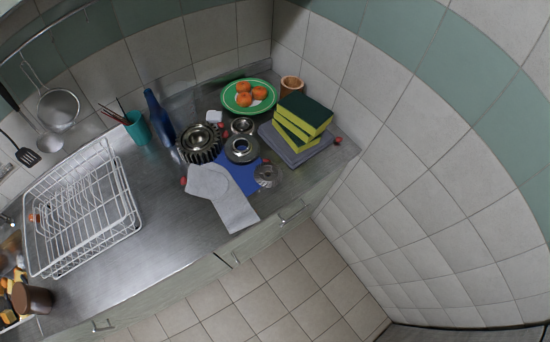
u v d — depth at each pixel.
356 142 0.765
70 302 0.438
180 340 1.051
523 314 0.244
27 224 0.542
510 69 0.209
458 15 0.254
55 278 0.448
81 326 0.487
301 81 0.777
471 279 0.474
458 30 0.274
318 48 0.674
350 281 1.264
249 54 0.861
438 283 0.637
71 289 0.460
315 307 1.186
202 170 0.674
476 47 0.258
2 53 0.250
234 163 0.694
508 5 0.138
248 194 0.648
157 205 0.622
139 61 0.603
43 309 0.373
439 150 0.473
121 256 0.536
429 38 0.348
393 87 0.515
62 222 0.567
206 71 0.807
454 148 0.427
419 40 0.373
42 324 0.371
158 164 0.694
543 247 0.207
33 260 0.479
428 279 0.687
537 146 0.205
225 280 1.269
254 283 1.265
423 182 0.568
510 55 0.194
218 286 1.247
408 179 0.620
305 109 0.633
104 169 0.679
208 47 0.724
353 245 1.144
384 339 0.953
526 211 0.261
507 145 0.282
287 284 1.264
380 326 1.091
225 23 0.680
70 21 0.357
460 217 0.476
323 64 0.700
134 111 0.671
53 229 0.550
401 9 0.361
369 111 0.640
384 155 0.672
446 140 0.440
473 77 0.301
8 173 0.471
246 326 1.125
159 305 0.884
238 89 0.829
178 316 1.132
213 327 1.112
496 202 0.348
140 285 0.500
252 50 0.852
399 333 0.896
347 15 0.501
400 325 0.967
